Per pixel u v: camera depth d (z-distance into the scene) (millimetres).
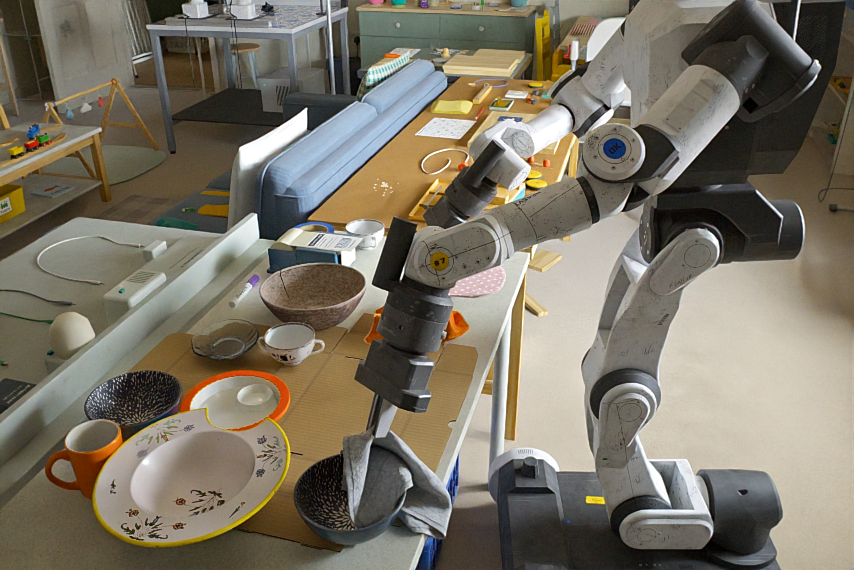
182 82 6743
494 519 2055
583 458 2272
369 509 1037
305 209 2117
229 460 1127
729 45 986
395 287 973
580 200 953
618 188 952
